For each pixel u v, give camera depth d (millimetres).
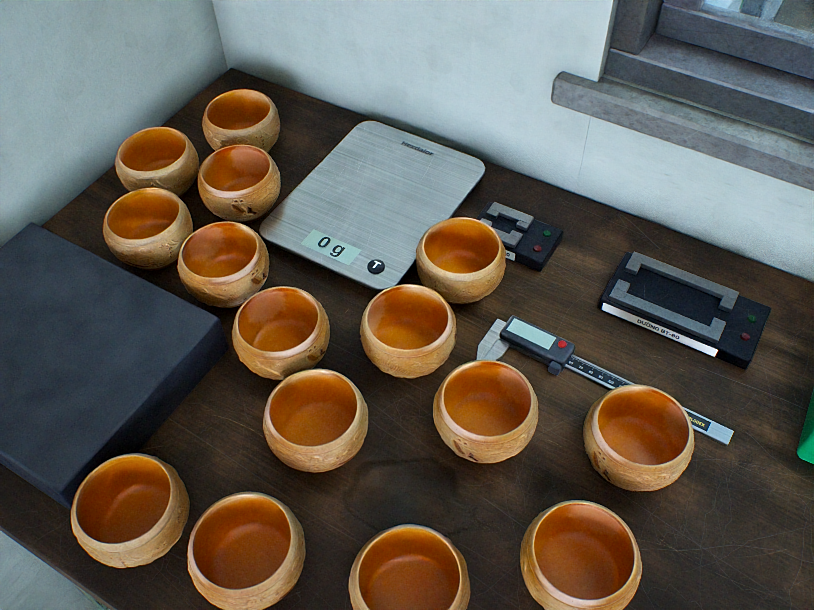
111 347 699
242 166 884
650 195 828
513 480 665
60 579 1177
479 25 792
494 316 774
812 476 660
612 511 646
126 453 673
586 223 849
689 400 709
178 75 975
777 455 673
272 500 600
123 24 867
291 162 921
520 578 613
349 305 787
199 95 1006
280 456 643
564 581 603
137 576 621
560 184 885
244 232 795
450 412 696
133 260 788
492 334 756
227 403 719
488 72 828
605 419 683
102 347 699
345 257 802
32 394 670
